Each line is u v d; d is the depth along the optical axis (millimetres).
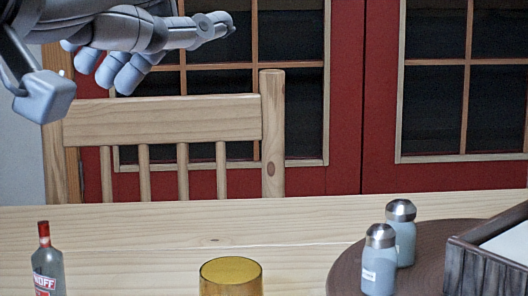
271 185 1762
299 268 1346
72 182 3087
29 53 430
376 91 3070
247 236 1445
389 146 3138
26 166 3077
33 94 398
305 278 1317
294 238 1437
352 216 1510
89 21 498
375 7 2973
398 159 3149
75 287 1293
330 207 1544
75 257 1379
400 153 3143
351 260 1283
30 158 3069
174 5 556
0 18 443
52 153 1710
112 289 1289
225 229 1469
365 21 3002
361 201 1566
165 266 1353
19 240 1432
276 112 1727
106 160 1733
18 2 447
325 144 3113
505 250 1176
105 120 1713
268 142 1741
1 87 2979
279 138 1741
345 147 3129
